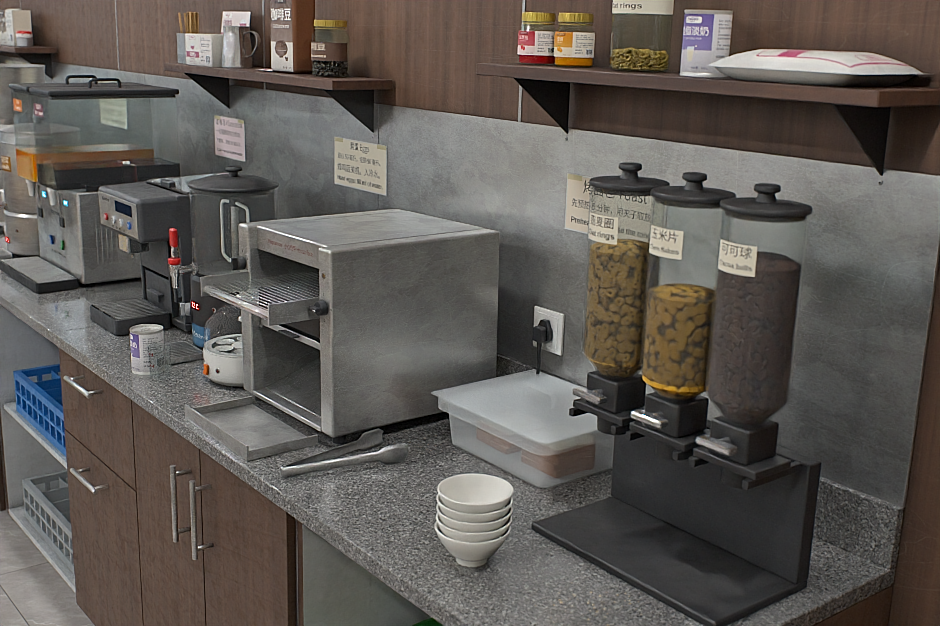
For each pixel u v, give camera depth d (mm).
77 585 3007
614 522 1774
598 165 2064
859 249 1652
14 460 3561
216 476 2154
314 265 2070
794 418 1787
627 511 1816
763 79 1556
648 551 1679
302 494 1880
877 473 1679
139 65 3756
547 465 1979
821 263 1708
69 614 3182
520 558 1675
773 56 1539
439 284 2148
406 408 2159
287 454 2052
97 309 2867
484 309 2233
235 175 2615
